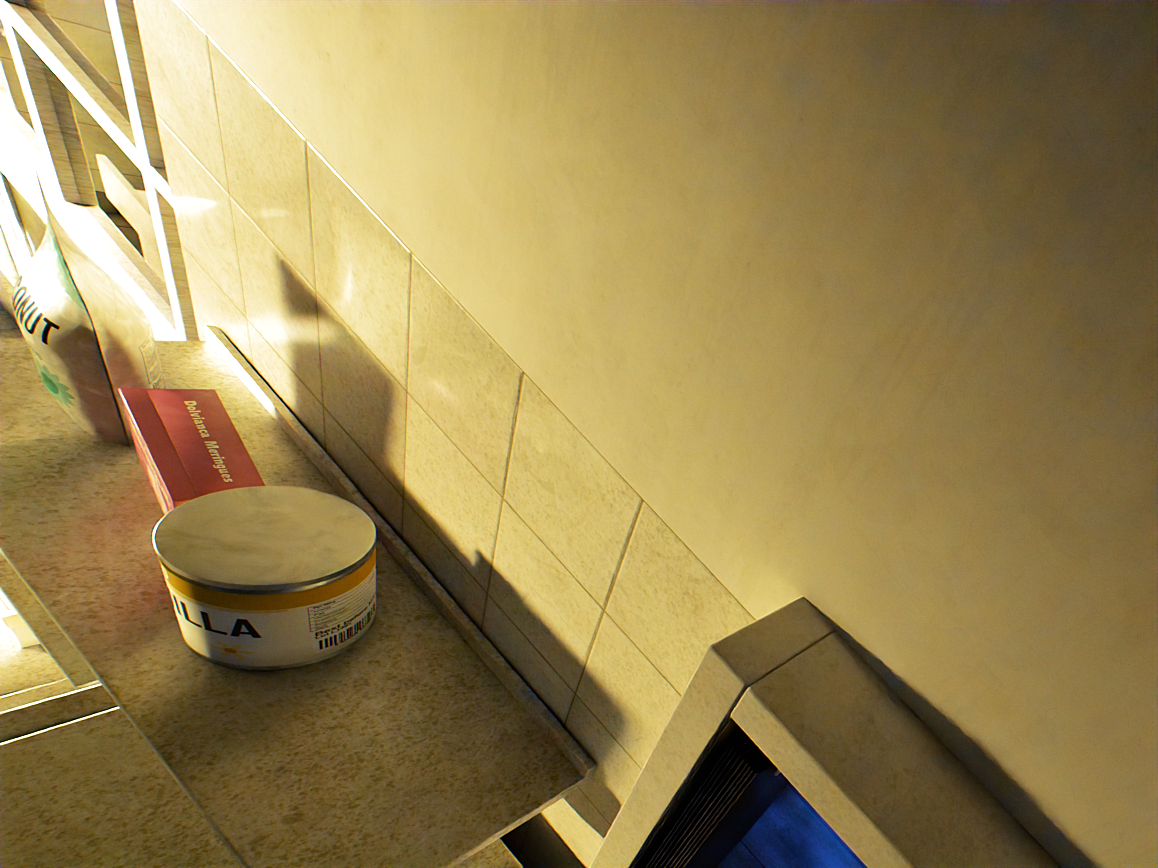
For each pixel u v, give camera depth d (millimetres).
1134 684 396
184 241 847
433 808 694
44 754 704
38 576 632
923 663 475
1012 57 308
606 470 579
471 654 823
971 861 435
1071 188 316
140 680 626
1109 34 286
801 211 392
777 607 532
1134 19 280
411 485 779
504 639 805
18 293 666
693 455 516
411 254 607
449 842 683
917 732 486
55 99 1283
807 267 404
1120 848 447
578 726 791
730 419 482
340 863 623
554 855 991
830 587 494
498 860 879
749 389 463
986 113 322
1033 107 311
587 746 799
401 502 809
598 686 730
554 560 679
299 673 704
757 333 441
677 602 598
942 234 355
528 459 634
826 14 343
